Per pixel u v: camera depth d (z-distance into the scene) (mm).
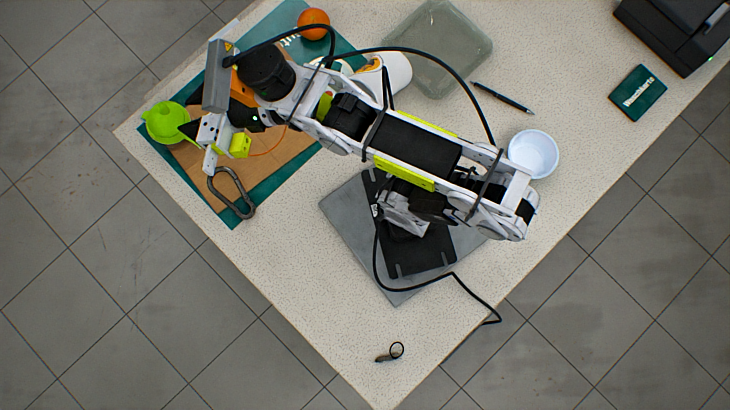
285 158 1263
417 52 883
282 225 1242
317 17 1270
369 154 851
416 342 1203
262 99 865
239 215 1229
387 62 1212
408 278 1214
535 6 1338
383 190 1080
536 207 886
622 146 1281
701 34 1207
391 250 1214
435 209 958
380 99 1182
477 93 1299
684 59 1261
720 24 1212
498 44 1320
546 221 1250
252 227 1241
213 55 814
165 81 1560
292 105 844
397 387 1187
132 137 1273
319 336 1203
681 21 1193
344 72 1303
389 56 1219
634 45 1324
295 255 1232
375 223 1223
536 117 1290
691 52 1231
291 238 1238
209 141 921
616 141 1283
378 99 1175
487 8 1335
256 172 1257
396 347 1201
